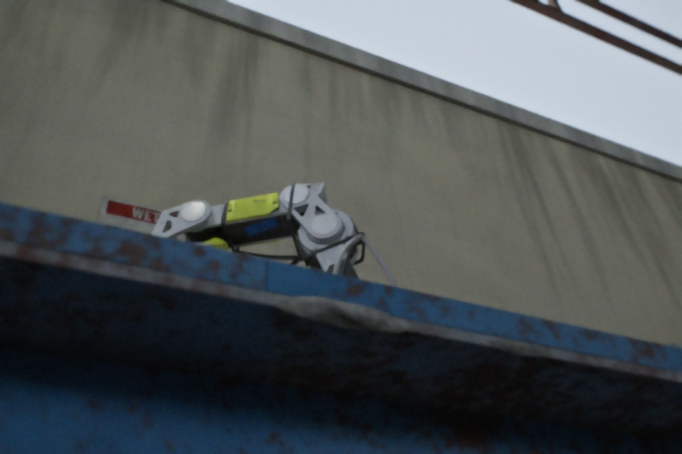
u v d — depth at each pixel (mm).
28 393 399
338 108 2228
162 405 431
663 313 2318
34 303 377
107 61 1869
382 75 2473
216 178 1768
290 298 396
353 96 2315
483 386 508
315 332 426
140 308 389
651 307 2308
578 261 2287
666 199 2904
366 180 2049
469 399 525
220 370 456
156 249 386
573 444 571
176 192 1675
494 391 517
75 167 1584
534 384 512
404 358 463
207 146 1831
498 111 2683
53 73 1747
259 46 2253
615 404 555
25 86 1675
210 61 2080
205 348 431
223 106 1969
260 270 410
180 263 387
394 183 2103
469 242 2082
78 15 1939
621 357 515
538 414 560
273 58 2245
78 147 1626
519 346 459
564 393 530
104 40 1920
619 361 511
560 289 2138
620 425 594
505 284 2029
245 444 440
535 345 480
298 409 474
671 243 2668
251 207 924
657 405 564
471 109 2637
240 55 2171
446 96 2576
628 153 2983
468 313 470
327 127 2133
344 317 404
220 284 390
